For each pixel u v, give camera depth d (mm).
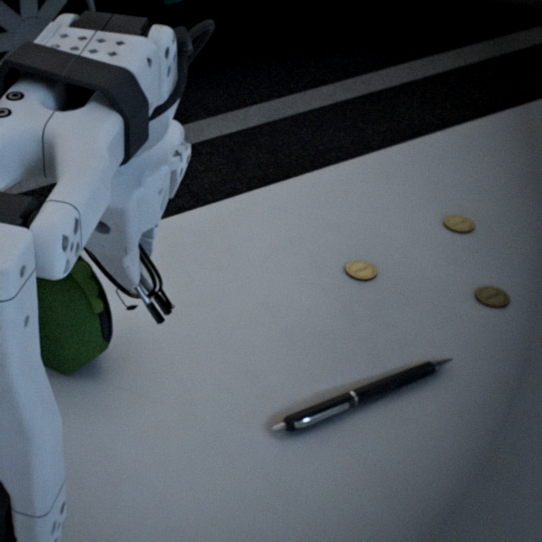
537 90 2895
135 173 472
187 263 741
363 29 3291
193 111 2813
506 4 3457
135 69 385
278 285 717
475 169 851
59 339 622
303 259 744
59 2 2509
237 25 3334
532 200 808
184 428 599
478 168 852
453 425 599
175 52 432
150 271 542
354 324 679
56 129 364
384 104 2834
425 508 547
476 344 661
